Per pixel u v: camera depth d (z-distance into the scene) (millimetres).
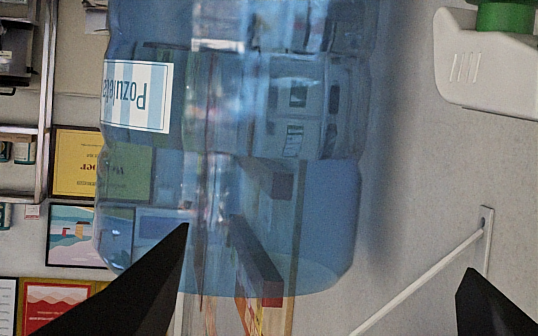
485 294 179
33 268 4350
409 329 760
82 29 4249
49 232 4318
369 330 894
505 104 298
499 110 302
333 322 1066
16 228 4316
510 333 165
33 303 4360
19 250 4330
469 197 640
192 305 4224
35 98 4260
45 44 3950
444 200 694
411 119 800
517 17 311
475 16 347
